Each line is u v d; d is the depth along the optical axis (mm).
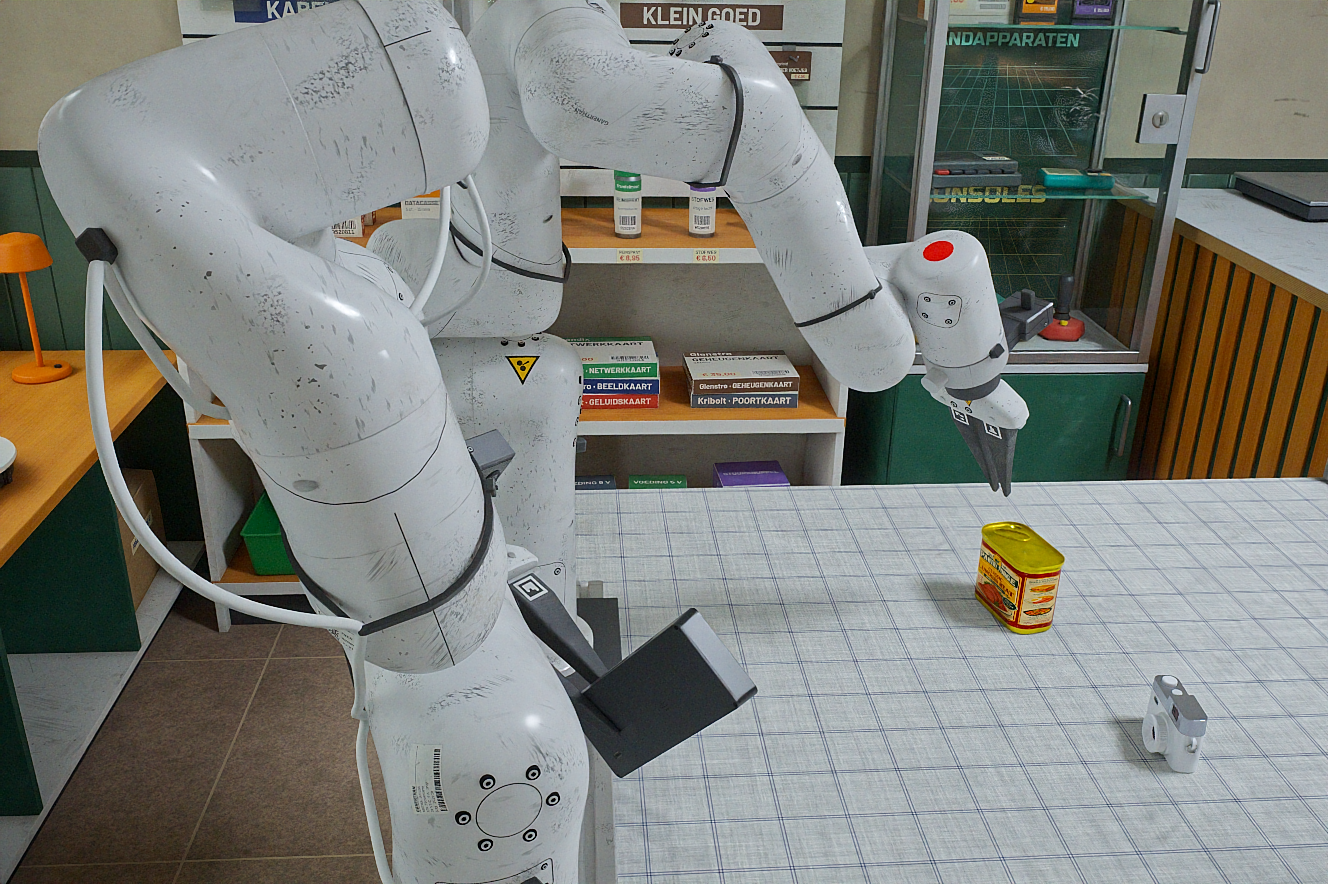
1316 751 1095
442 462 492
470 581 513
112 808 2113
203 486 2494
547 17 808
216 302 431
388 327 466
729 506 1532
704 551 1422
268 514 2740
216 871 1979
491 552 525
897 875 942
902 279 1027
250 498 2827
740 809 1009
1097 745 1097
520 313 939
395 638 507
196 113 450
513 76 867
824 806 1014
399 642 509
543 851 570
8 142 2522
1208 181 2736
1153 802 1027
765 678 1185
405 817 546
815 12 2496
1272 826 1002
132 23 2446
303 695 2429
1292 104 2679
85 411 2326
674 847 966
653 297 2732
